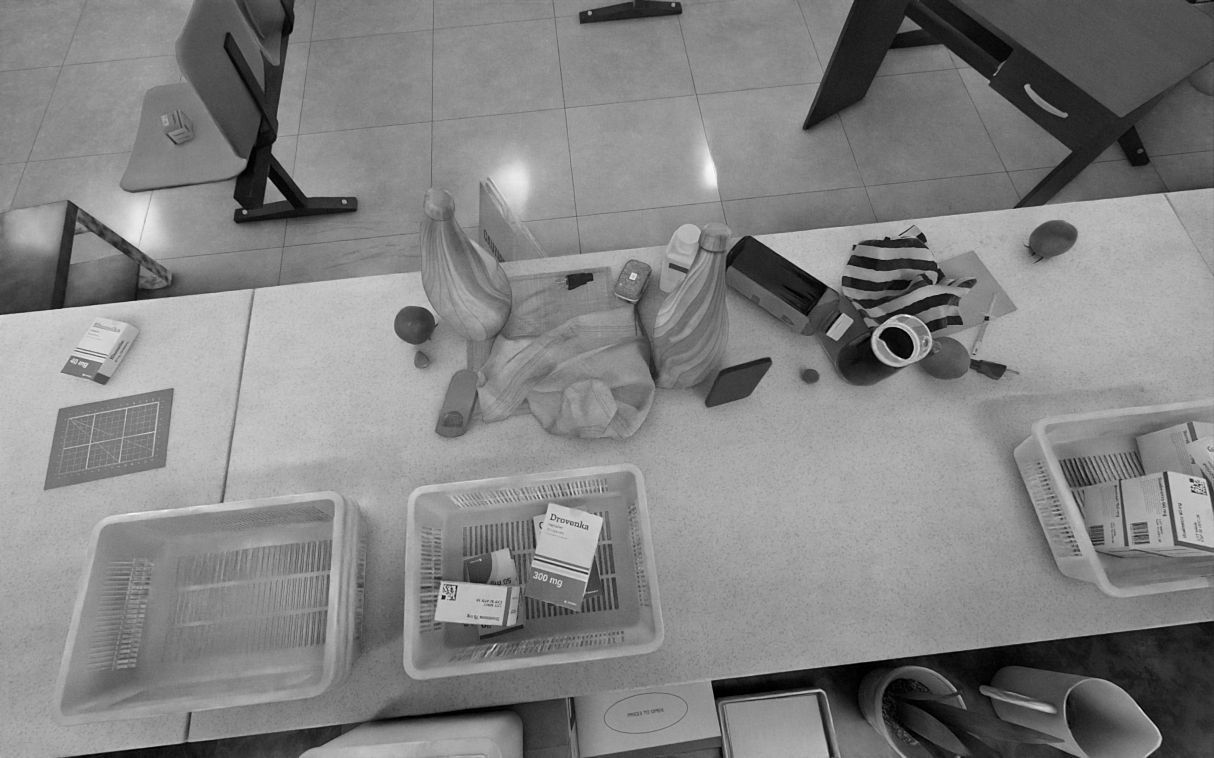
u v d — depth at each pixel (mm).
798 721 883
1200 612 716
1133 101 1356
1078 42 1436
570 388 829
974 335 871
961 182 2211
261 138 1879
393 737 612
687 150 2308
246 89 1667
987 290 897
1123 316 877
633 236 2153
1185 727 879
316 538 740
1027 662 918
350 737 625
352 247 2167
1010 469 791
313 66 2551
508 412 839
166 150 1799
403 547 772
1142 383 835
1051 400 828
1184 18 1459
